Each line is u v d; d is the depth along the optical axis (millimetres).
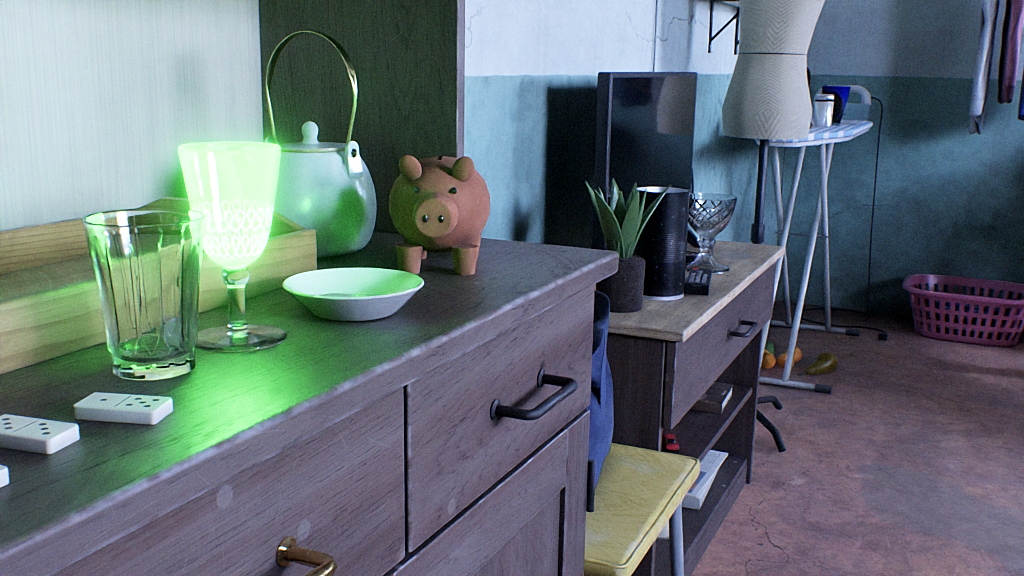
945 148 4133
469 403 816
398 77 1097
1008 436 2912
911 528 2316
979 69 3562
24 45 881
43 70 902
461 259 919
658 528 1337
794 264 4498
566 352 1005
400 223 917
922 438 2887
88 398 549
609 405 1471
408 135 1106
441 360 720
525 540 981
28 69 888
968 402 3206
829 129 3264
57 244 903
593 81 2192
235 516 559
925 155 4171
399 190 915
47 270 871
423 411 746
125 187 1007
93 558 467
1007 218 4085
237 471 526
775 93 2582
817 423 2997
